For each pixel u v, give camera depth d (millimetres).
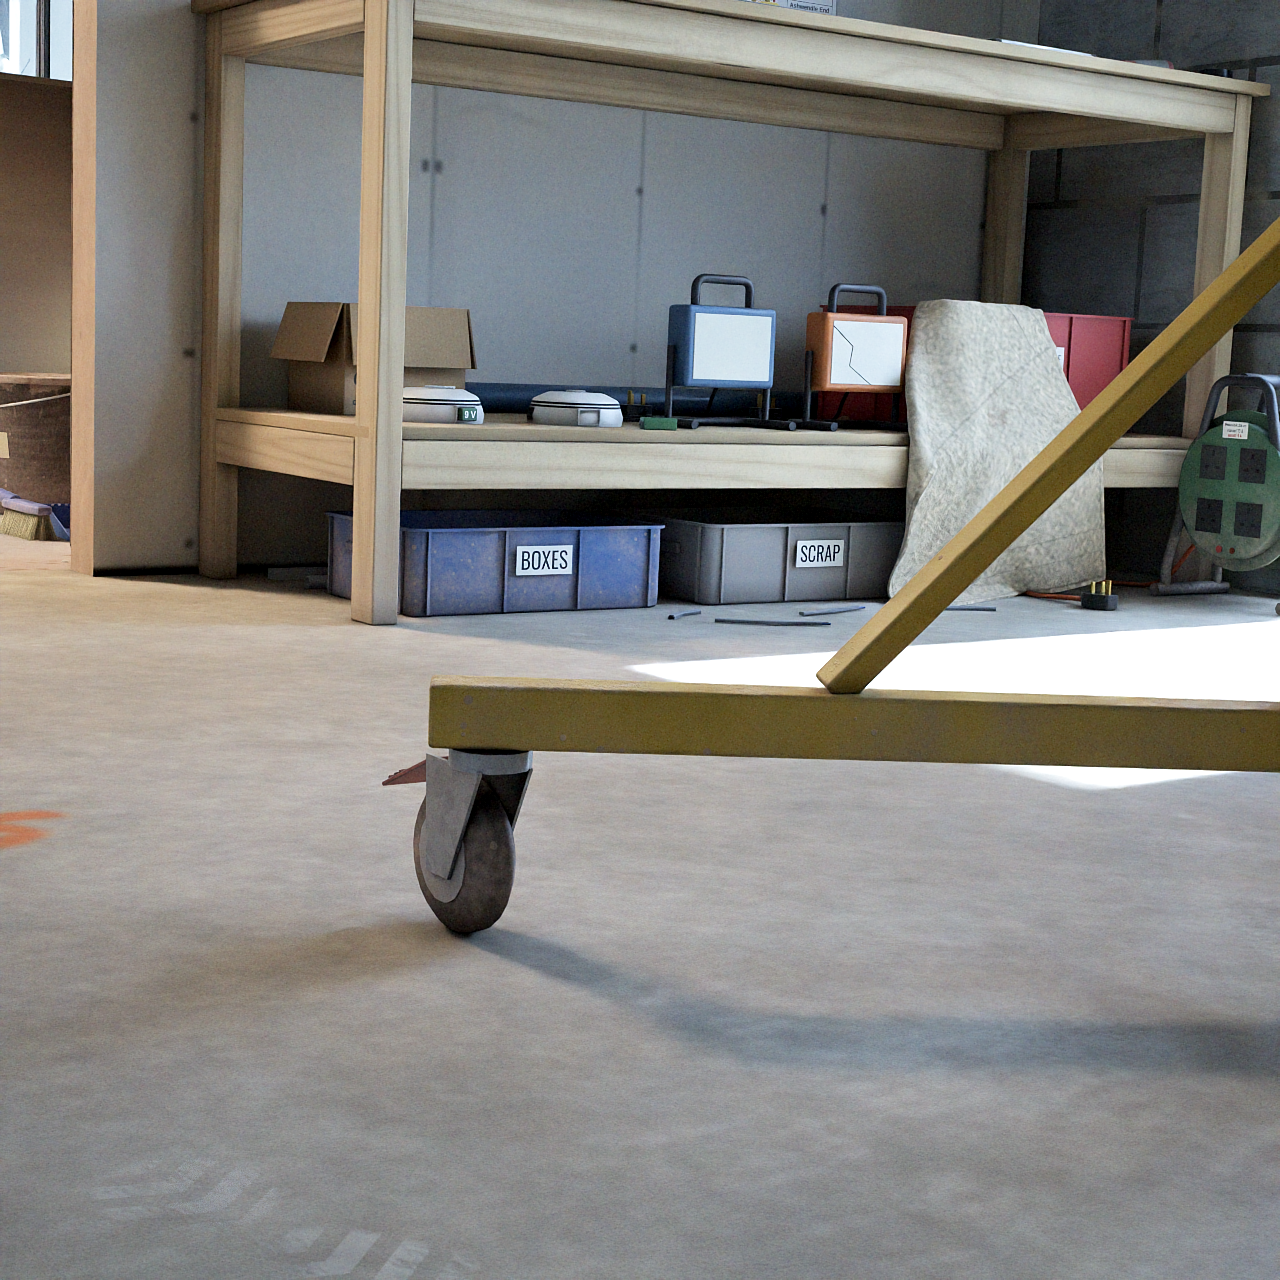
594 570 2977
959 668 2574
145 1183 923
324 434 2821
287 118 3203
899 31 3049
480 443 2783
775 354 3779
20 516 3667
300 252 3245
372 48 2659
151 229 3109
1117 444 3472
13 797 1660
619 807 1717
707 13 2888
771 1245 887
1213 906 1480
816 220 3788
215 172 3090
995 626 2998
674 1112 1036
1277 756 1313
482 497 3484
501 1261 860
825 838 1638
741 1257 874
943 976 1284
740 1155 984
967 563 1291
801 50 2983
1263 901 1500
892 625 1292
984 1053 1144
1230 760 1311
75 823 1582
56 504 3807
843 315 3231
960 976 1286
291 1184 929
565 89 3407
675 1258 870
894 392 3313
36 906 1353
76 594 2919
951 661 2631
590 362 3564
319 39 2854
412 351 3048
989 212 3983
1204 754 1309
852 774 1893
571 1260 864
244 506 3252
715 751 1289
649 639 2713
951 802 1791
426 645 2576
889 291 3905
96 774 1758
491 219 3421
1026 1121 1044
